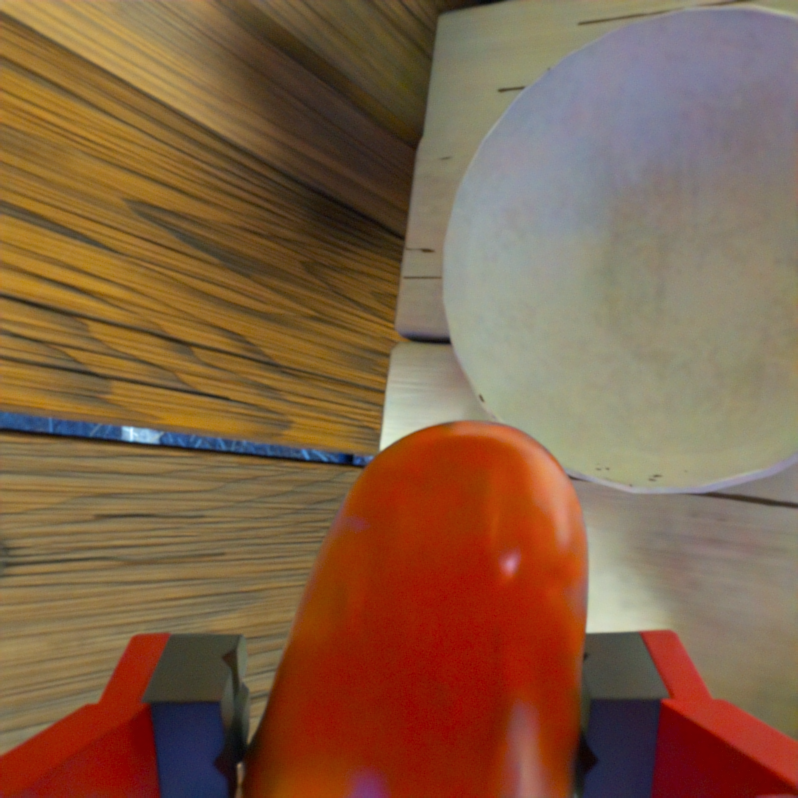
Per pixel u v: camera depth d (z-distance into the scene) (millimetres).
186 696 104
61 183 342
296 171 438
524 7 366
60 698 359
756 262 302
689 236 315
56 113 338
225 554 439
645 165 316
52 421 1781
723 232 309
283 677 101
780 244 299
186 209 399
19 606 340
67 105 342
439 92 382
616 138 312
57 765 91
